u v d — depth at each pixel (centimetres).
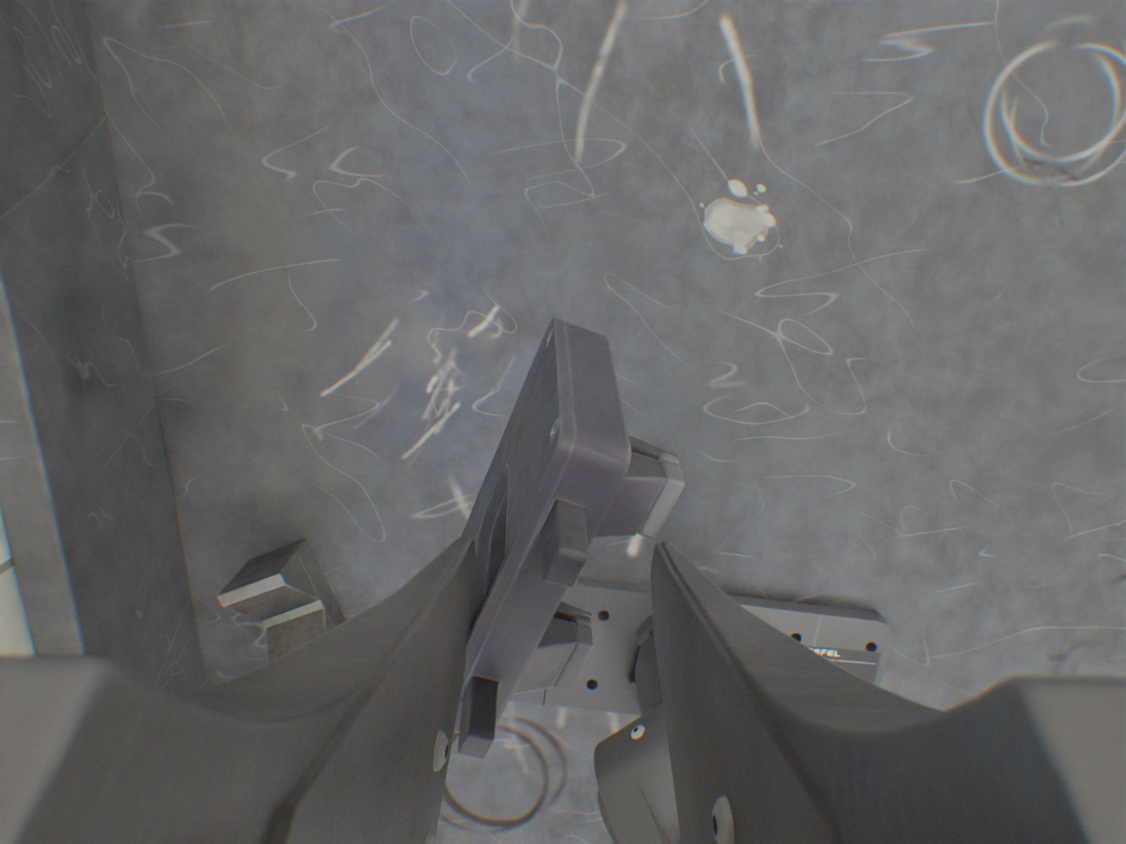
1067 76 34.9
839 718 6.8
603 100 34.8
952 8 34.1
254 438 38.4
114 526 33.7
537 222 36.1
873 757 5.3
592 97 34.8
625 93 34.8
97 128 33.8
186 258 36.2
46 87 30.5
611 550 40.2
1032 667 42.4
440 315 37.1
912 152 35.6
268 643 38.7
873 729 6.0
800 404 38.5
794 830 6.7
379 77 34.4
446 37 34.1
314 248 36.2
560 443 12.1
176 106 34.6
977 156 35.7
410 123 34.9
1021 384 38.4
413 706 10.0
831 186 35.9
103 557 32.8
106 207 34.2
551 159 35.4
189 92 34.5
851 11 34.1
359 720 7.6
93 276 33.0
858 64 34.6
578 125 35.1
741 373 38.0
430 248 36.3
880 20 34.2
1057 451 39.3
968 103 35.1
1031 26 34.4
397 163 35.3
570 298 37.0
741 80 34.7
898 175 35.8
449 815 44.1
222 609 40.7
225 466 38.8
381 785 8.6
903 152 35.6
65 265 31.2
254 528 39.6
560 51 34.3
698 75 34.6
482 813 44.1
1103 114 35.3
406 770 9.9
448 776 43.5
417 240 36.2
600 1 33.8
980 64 34.7
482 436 38.6
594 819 44.3
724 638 9.7
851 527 40.1
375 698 8.2
